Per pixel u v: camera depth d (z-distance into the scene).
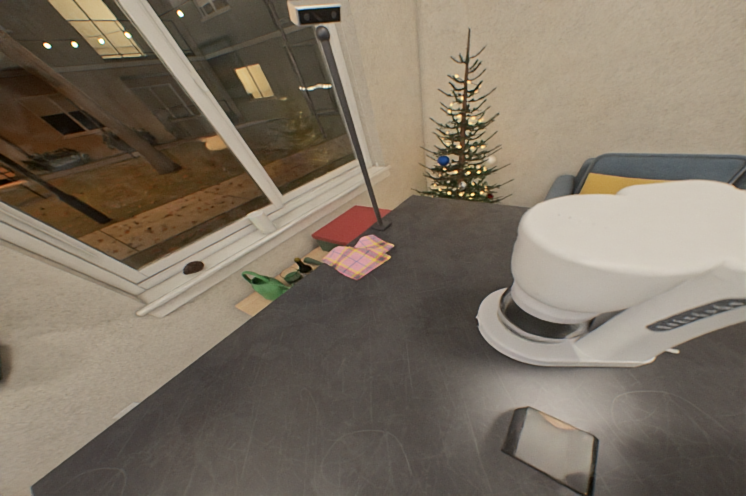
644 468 0.310
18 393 0.640
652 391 0.373
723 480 0.293
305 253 1.283
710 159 1.035
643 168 1.139
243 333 0.574
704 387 0.368
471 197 1.622
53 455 0.750
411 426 0.381
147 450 0.406
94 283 0.677
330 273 0.703
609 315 0.349
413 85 1.471
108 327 0.738
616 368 0.405
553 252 0.229
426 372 0.443
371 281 0.653
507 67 1.272
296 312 0.603
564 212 0.270
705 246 0.203
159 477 0.374
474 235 0.751
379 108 1.313
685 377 0.381
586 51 1.104
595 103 1.230
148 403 0.470
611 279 0.211
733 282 0.192
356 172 1.497
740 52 0.929
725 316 0.238
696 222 0.228
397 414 0.397
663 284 0.210
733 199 0.247
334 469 0.352
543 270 0.256
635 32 1.001
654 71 1.061
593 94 1.207
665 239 0.216
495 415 0.377
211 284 0.932
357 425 0.392
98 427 0.819
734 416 0.337
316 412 0.416
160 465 0.386
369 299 0.603
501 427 0.364
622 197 0.278
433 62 1.402
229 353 0.535
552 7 1.047
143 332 0.818
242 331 0.579
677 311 0.247
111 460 0.402
